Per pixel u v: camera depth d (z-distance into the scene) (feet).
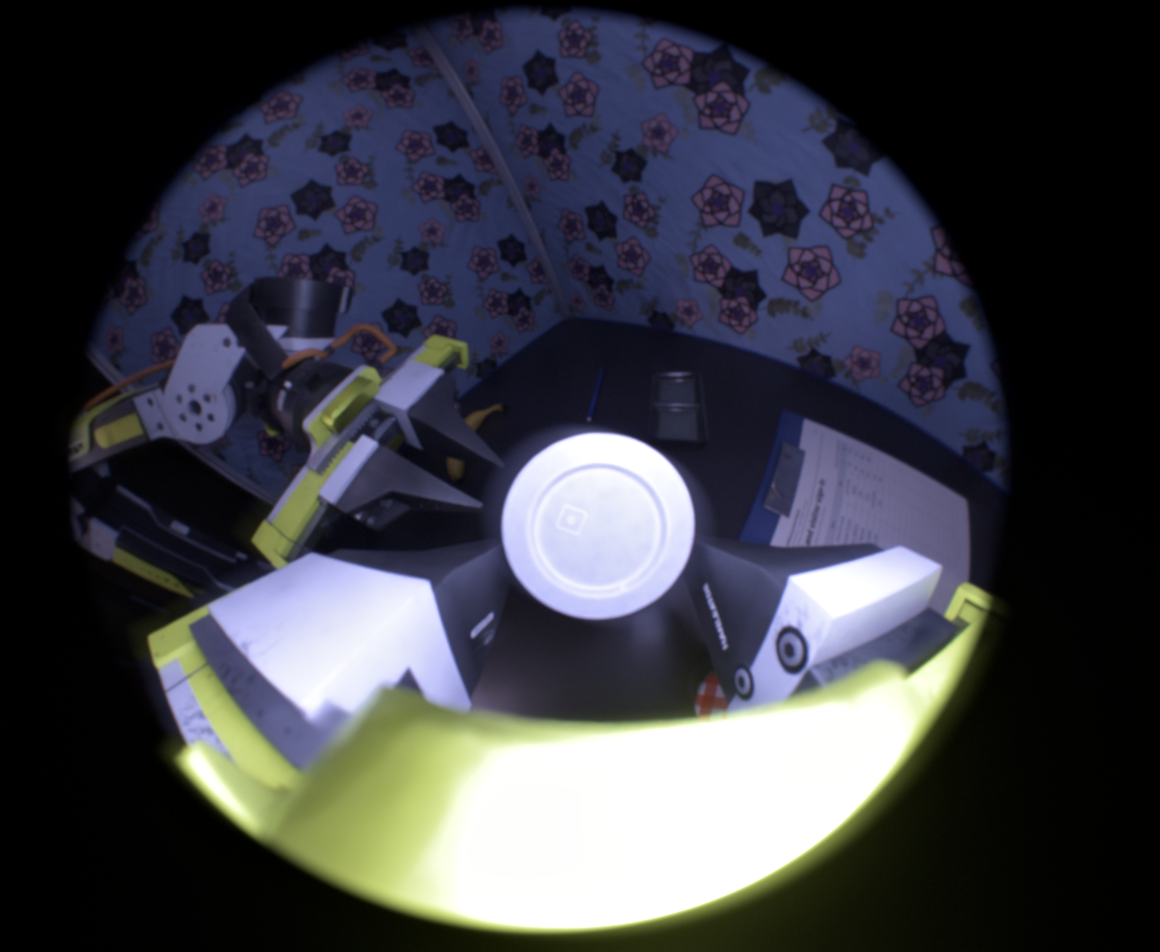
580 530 0.238
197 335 0.194
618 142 0.603
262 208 0.478
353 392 0.357
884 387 0.515
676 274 1.080
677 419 0.996
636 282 1.325
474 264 1.441
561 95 0.458
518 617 0.826
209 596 0.392
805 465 0.662
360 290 1.127
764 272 0.707
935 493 0.291
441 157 0.849
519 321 1.896
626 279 1.360
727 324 1.077
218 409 0.287
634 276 1.297
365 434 0.422
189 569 0.343
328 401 0.348
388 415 0.449
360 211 0.840
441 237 1.211
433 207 1.057
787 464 0.696
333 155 0.517
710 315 1.122
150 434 0.182
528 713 0.606
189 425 0.248
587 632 0.714
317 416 0.331
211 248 0.401
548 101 0.511
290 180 0.475
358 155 0.598
